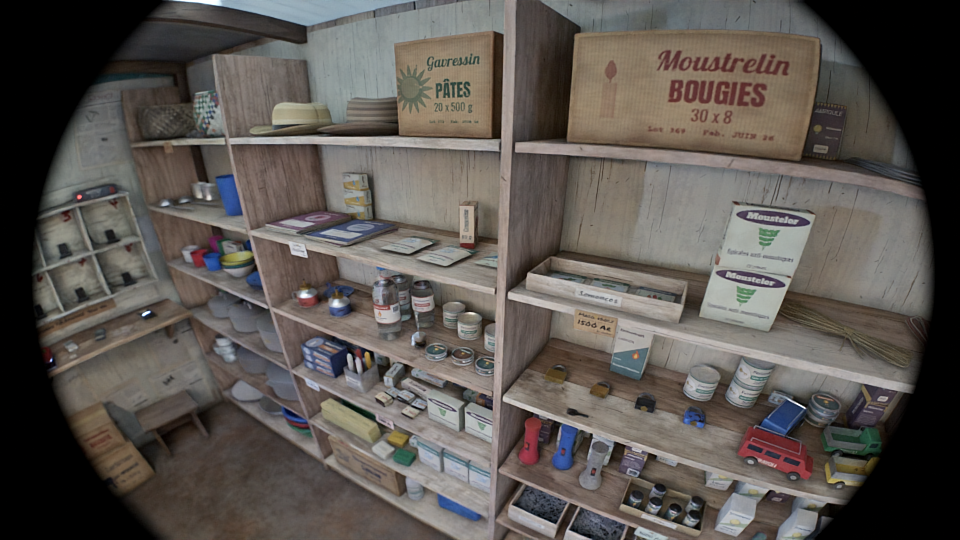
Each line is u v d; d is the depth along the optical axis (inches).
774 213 22.68
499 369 36.46
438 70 28.87
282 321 57.08
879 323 26.36
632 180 35.47
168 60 62.10
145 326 64.21
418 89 30.47
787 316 27.44
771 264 24.04
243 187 46.79
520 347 39.27
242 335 69.28
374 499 68.09
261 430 83.12
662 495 37.50
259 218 49.85
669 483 40.65
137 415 71.09
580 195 38.56
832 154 24.30
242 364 77.16
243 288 60.39
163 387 77.82
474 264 37.73
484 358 42.06
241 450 77.15
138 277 69.01
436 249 41.93
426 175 47.02
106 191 57.87
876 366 21.19
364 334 48.01
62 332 57.67
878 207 26.11
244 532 59.20
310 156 53.97
